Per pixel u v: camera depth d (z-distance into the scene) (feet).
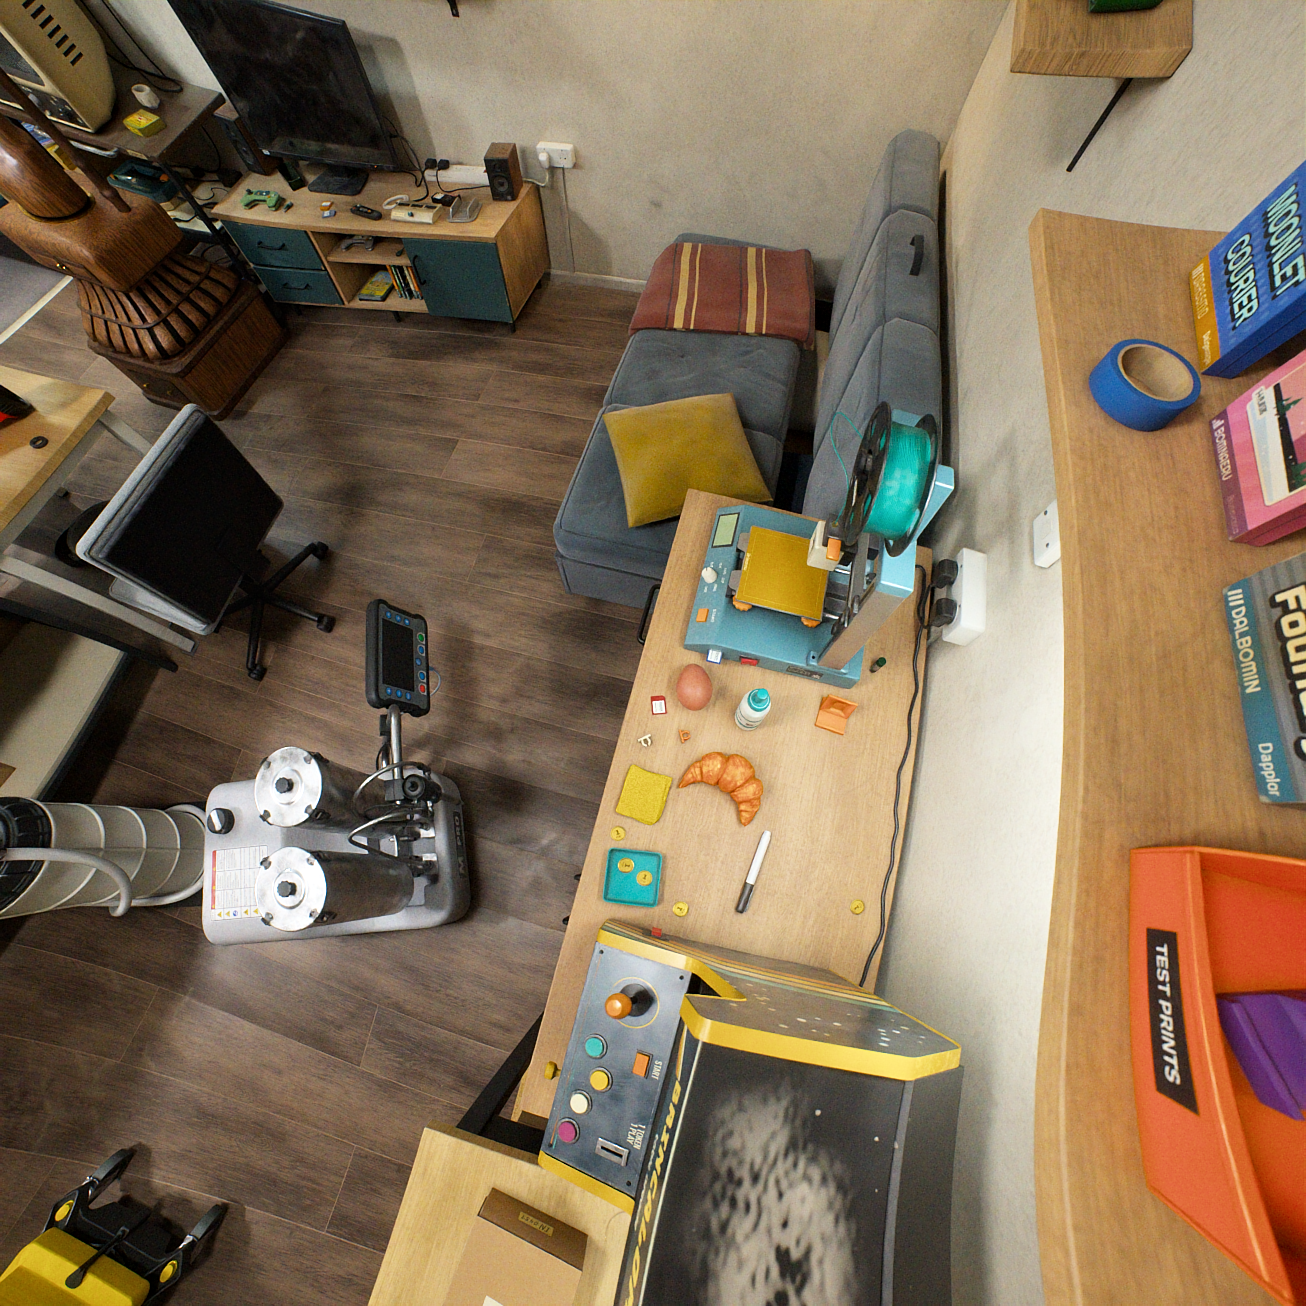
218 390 7.107
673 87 5.357
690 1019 1.358
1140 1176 0.734
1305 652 0.892
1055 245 1.461
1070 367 1.283
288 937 4.159
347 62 5.394
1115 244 1.467
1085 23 2.078
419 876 4.954
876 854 2.970
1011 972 1.794
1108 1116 0.756
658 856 2.958
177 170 7.212
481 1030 4.871
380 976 5.009
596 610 6.296
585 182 6.567
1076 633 1.049
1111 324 1.346
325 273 7.005
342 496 6.831
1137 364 1.249
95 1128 4.537
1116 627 1.036
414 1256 2.162
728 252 6.268
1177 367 1.194
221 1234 4.289
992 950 1.950
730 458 4.852
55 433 4.239
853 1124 1.204
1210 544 1.108
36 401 4.360
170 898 4.853
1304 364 1.052
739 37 4.879
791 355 5.787
